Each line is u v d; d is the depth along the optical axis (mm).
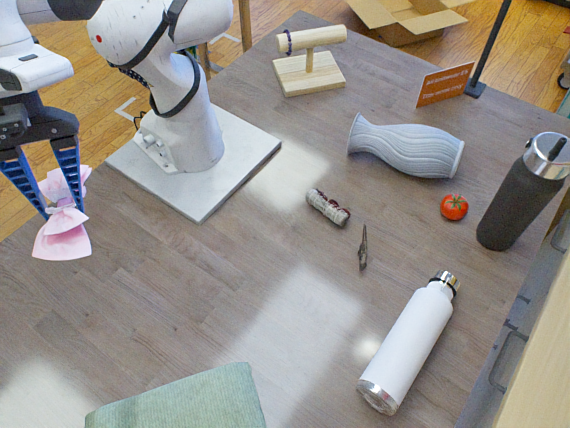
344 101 1210
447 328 851
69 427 748
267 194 1029
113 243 951
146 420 700
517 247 953
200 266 921
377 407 750
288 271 917
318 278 908
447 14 2462
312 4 2814
